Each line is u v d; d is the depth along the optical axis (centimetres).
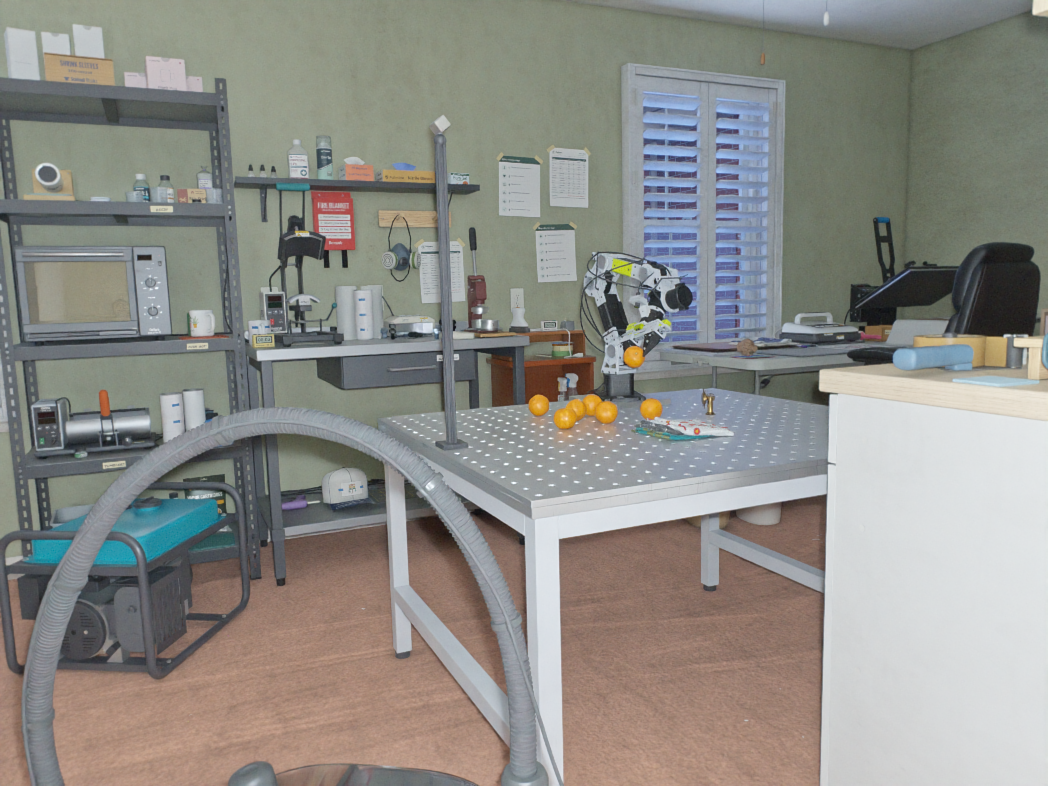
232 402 333.3
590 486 140.9
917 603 123.1
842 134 459.2
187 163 318.8
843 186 463.8
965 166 449.3
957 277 319.2
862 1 390.6
